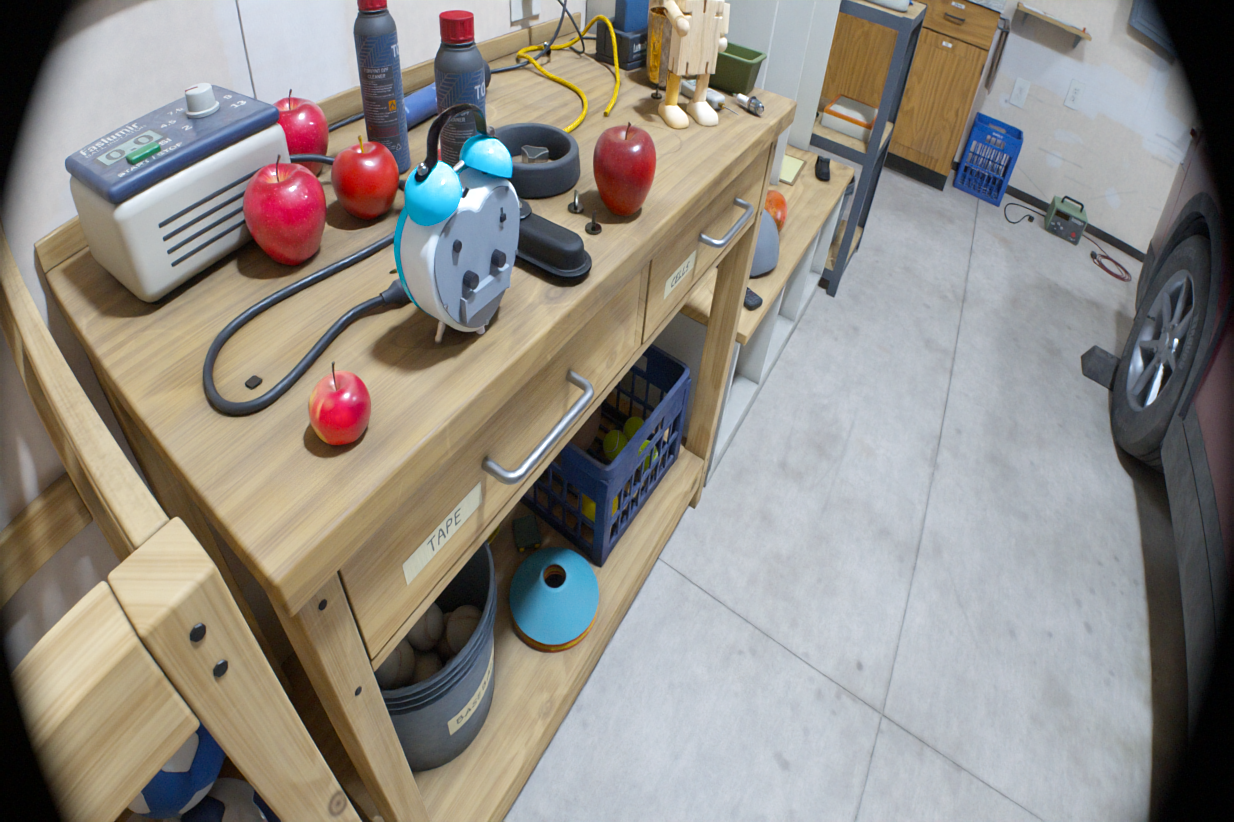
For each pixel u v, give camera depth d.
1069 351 2.306
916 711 1.265
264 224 0.500
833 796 1.138
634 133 0.633
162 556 0.223
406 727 0.844
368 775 0.576
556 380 0.612
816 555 1.528
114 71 0.524
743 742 1.201
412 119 0.769
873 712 1.259
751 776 1.157
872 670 1.326
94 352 0.450
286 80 0.710
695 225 0.827
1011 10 2.957
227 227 0.524
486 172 0.454
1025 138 3.206
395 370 0.464
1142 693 1.298
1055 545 1.608
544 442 0.558
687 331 1.431
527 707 1.051
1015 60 3.059
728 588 1.442
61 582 0.635
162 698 0.217
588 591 1.162
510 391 0.497
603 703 1.232
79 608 0.202
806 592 1.452
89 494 0.611
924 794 1.145
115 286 0.509
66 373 0.285
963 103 2.927
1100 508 1.721
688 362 1.473
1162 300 1.844
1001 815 1.116
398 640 0.517
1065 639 1.402
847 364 2.082
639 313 0.759
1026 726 1.246
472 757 0.985
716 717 1.232
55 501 0.588
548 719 1.040
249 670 0.259
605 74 1.007
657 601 1.402
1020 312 2.466
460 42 0.515
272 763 0.293
